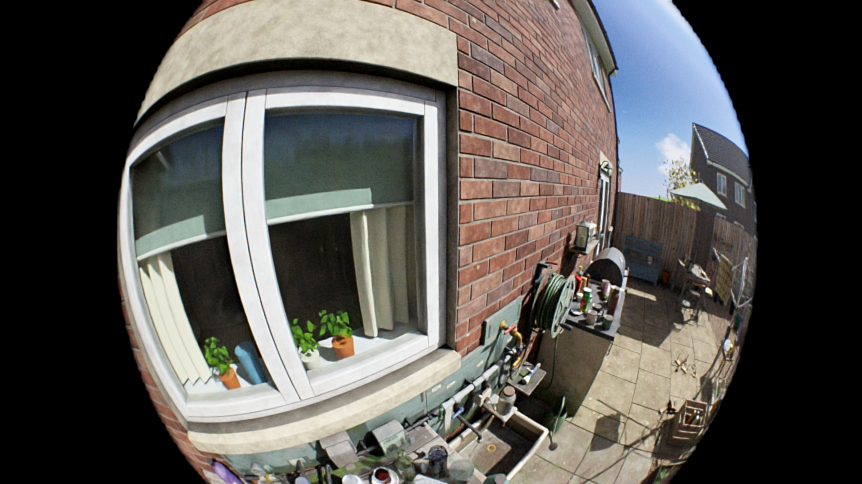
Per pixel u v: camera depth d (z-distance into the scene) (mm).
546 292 1152
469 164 751
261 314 434
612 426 1070
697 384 662
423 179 708
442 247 819
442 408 799
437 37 555
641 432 804
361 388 674
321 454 507
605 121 2722
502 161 877
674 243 2981
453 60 616
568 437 1173
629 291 3295
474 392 1064
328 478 415
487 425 1212
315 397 568
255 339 423
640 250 3775
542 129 1078
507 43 784
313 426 475
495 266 963
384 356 722
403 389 690
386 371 749
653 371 1396
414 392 724
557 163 1271
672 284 2811
